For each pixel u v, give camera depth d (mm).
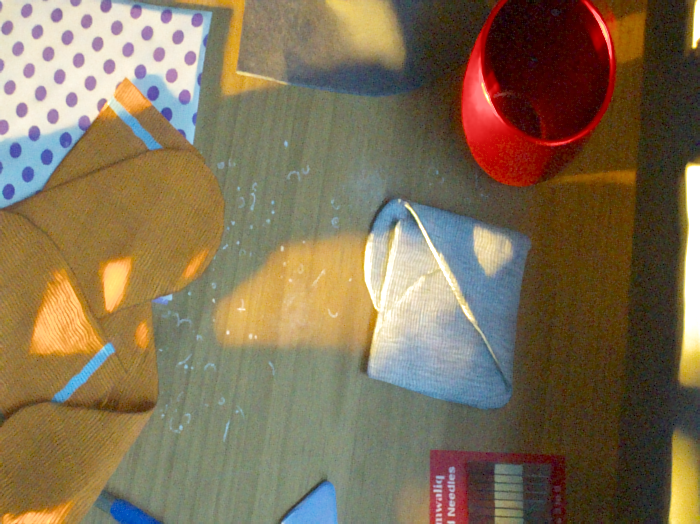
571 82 409
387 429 411
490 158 377
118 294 419
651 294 470
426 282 413
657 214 477
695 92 440
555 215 431
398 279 416
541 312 421
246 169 441
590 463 405
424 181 437
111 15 460
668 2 507
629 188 433
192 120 446
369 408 413
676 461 401
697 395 386
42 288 420
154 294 422
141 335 419
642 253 496
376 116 445
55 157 444
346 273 428
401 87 442
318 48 450
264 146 444
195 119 446
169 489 408
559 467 404
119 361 415
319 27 453
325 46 451
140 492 408
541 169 364
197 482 408
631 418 477
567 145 343
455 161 439
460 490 403
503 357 405
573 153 356
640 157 525
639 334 482
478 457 406
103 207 431
